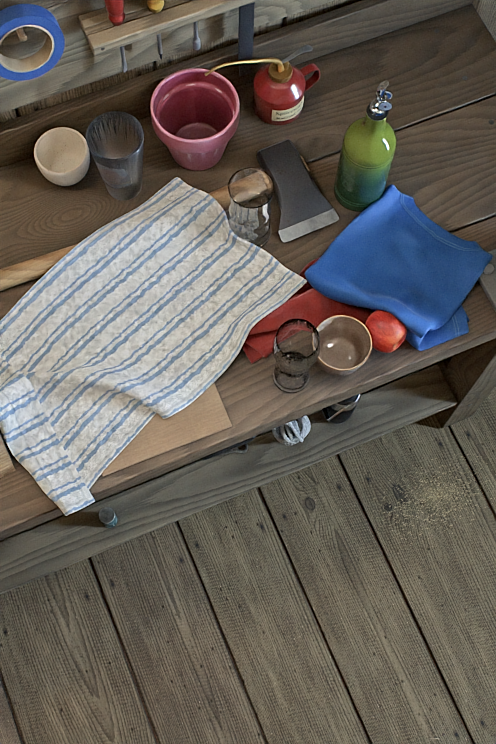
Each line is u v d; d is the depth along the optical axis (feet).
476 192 5.364
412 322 4.837
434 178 5.390
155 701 7.161
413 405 7.287
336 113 5.523
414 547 7.582
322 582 7.476
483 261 5.126
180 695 7.177
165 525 6.990
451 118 5.526
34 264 5.069
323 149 5.441
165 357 4.967
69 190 5.322
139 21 4.594
